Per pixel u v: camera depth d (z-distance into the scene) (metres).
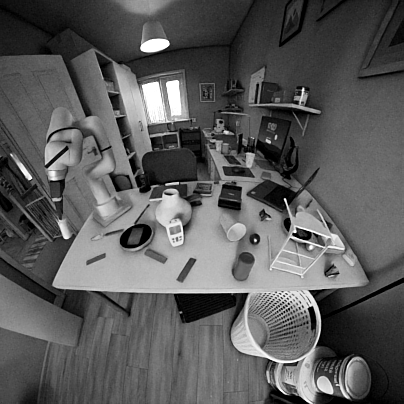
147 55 1.088
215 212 0.633
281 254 0.477
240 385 0.814
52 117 0.237
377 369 0.255
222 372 0.883
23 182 1.863
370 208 0.318
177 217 0.530
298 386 0.436
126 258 0.547
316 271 0.420
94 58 0.497
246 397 0.760
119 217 0.708
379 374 0.241
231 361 0.915
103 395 0.841
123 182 1.778
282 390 0.582
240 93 1.249
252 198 0.678
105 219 0.690
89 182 0.538
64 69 0.447
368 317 0.349
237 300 1.150
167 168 0.850
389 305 0.259
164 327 1.107
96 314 1.219
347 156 0.353
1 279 0.478
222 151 1.136
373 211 0.307
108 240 0.621
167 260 0.518
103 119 1.044
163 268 0.502
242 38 0.629
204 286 0.450
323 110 0.361
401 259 0.218
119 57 0.977
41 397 0.782
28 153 0.656
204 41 0.854
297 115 0.554
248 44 0.604
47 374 0.912
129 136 1.549
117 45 0.723
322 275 0.408
